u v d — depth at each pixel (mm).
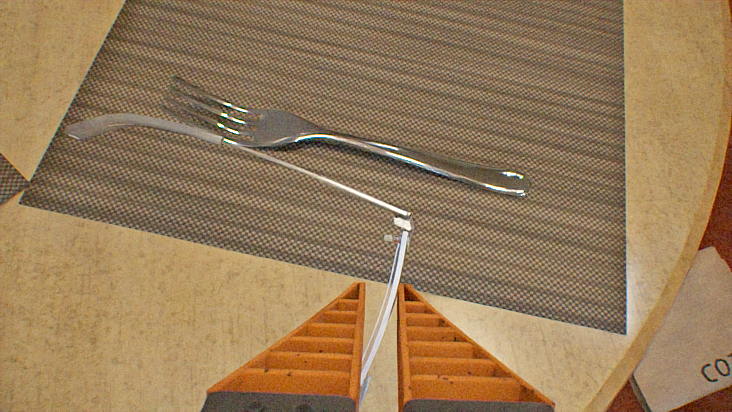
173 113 318
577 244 322
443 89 361
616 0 410
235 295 293
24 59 344
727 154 669
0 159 312
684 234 332
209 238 304
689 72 388
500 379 158
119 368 272
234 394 148
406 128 346
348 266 304
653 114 369
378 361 285
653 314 309
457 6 393
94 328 279
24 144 319
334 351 176
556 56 382
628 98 373
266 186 320
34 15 359
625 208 335
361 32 375
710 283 551
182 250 301
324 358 167
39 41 351
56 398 264
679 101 376
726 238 616
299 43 367
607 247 323
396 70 364
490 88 365
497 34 385
